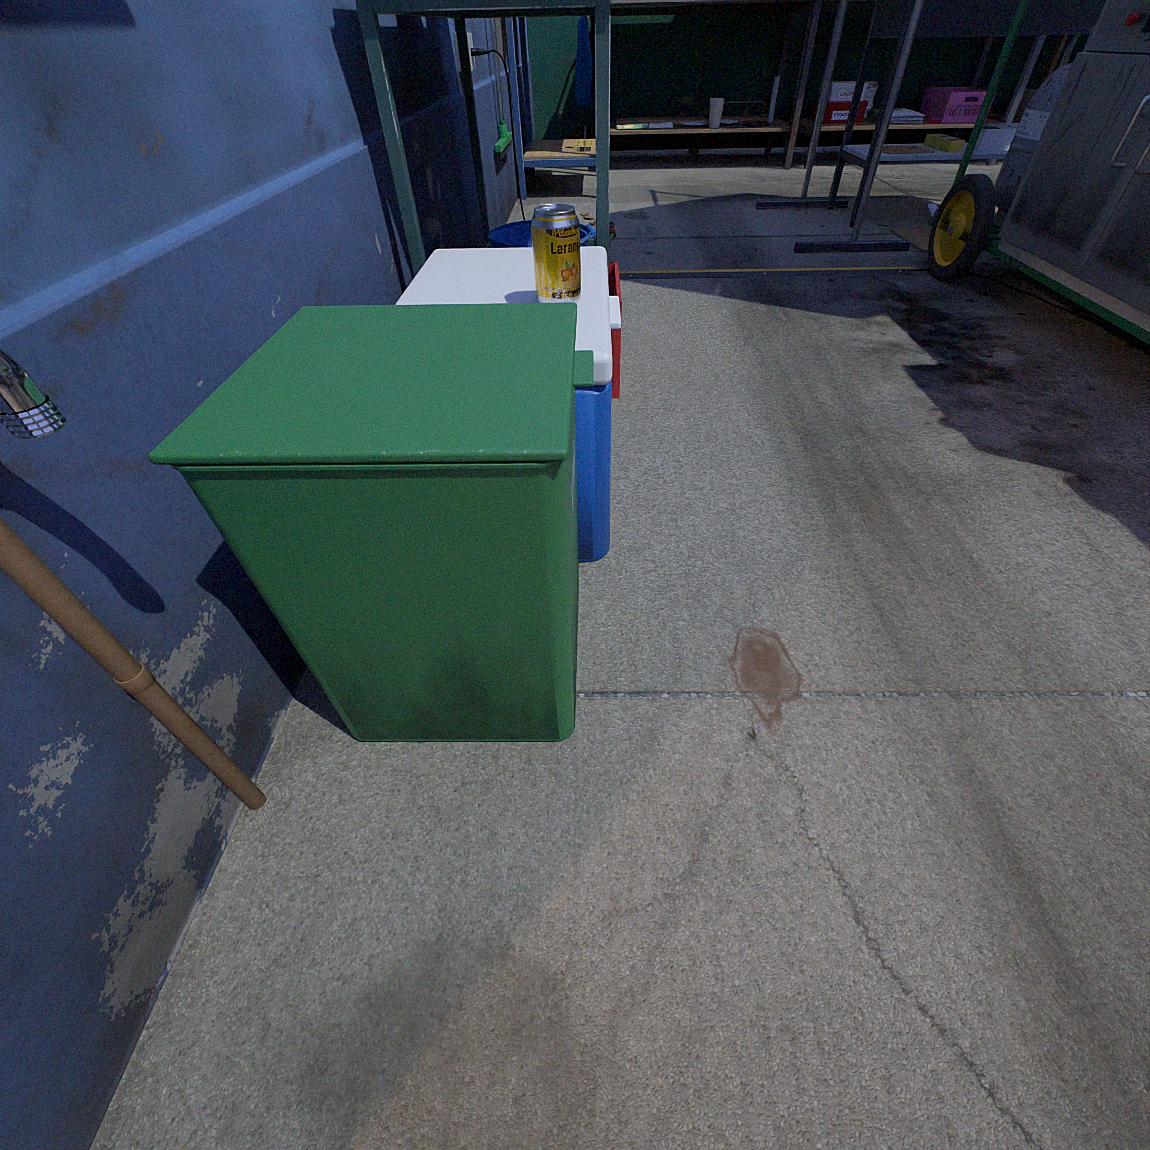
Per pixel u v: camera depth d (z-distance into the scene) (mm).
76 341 449
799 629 837
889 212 2649
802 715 733
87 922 456
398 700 643
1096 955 540
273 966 545
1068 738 703
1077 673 773
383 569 493
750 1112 466
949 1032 501
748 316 1737
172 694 548
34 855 413
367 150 1024
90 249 471
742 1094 474
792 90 3690
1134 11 1282
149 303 523
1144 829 623
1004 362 1475
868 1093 474
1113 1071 481
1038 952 543
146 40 531
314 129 848
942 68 3609
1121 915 564
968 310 1742
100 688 469
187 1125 467
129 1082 486
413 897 587
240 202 670
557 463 421
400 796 664
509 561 484
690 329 1670
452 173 1632
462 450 404
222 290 625
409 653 579
